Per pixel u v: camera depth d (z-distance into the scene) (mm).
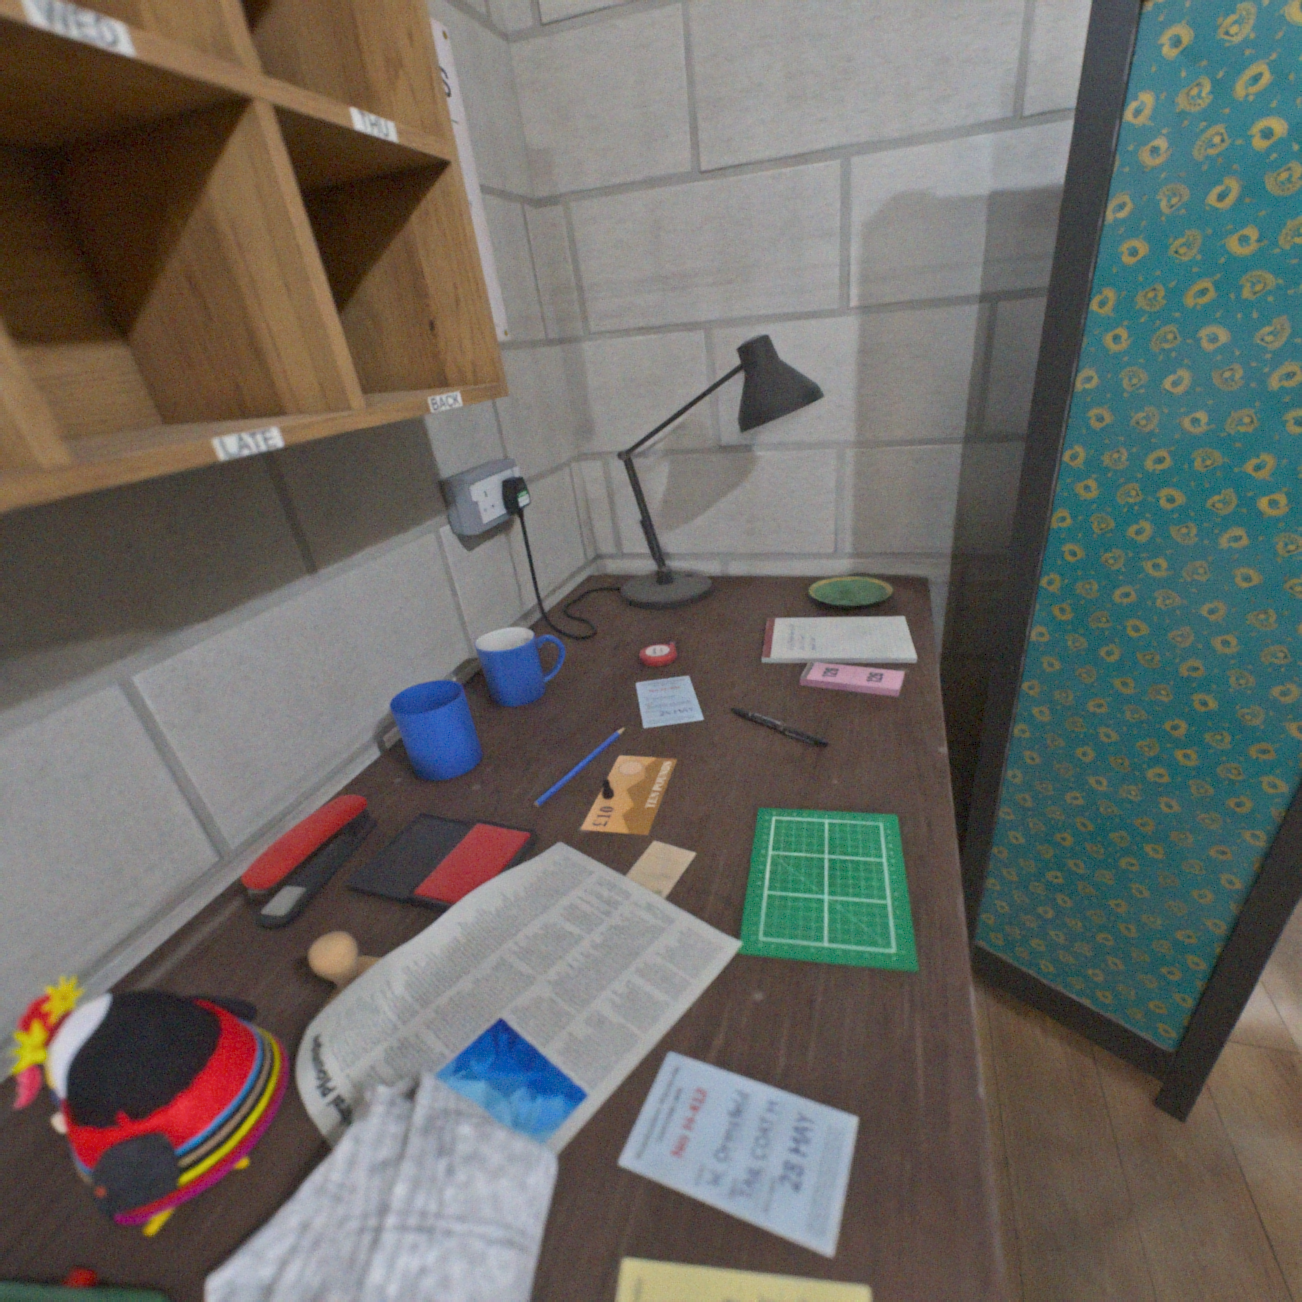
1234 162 644
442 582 953
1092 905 1093
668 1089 439
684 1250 362
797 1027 469
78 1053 349
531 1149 382
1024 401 1092
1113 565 864
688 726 837
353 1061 473
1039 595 948
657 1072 450
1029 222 978
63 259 494
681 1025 479
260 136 430
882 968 505
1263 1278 950
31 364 479
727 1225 370
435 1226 334
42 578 500
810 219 1048
